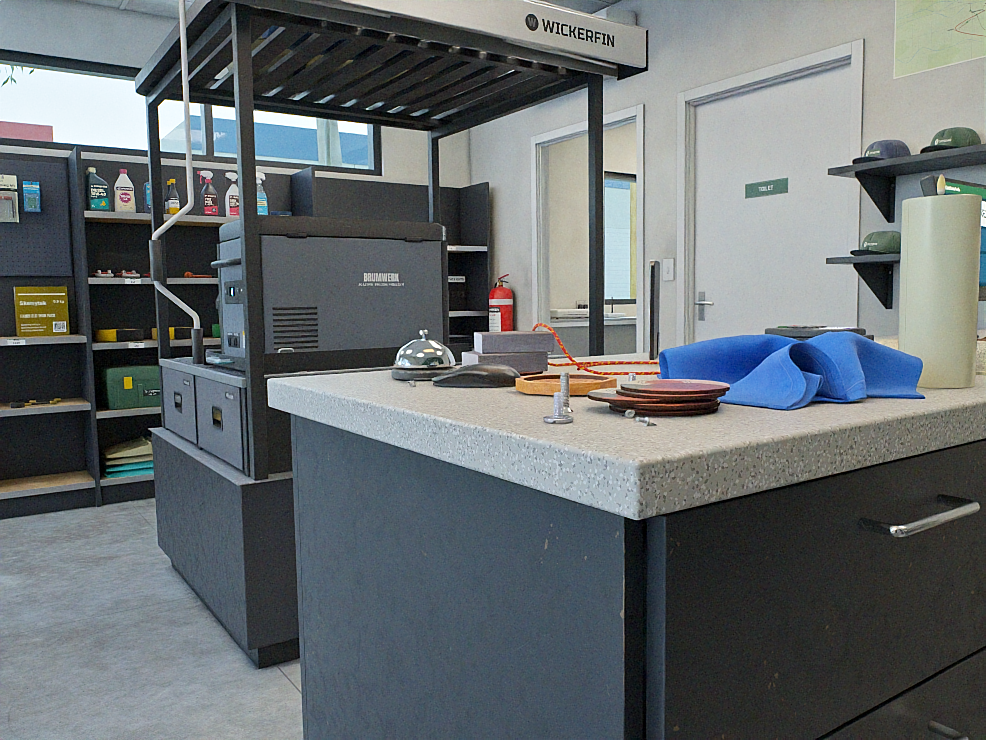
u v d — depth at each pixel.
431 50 2.547
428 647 0.758
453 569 0.709
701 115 4.013
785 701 0.605
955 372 0.819
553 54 2.651
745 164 3.811
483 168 5.584
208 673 2.245
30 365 4.212
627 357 1.327
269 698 2.097
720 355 0.824
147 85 2.894
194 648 2.410
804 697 0.619
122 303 4.449
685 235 4.088
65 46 4.234
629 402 0.658
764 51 3.627
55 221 4.218
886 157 2.999
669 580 0.522
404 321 2.584
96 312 4.377
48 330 4.154
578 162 6.288
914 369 0.789
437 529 0.729
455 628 0.713
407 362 0.983
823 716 0.636
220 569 2.394
